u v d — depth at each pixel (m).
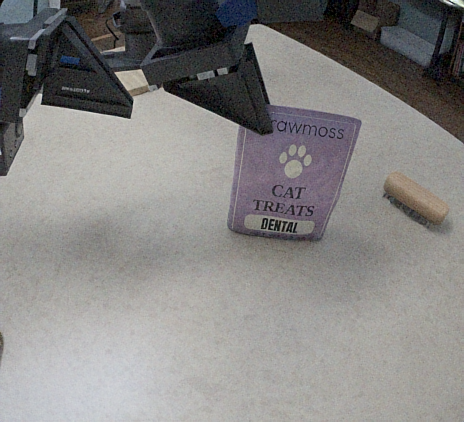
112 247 0.419
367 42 3.127
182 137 0.568
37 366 0.312
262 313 0.383
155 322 0.363
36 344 0.328
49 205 0.451
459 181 0.575
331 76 0.772
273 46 0.852
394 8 3.080
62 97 0.297
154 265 0.409
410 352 0.362
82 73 0.290
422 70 2.882
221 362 0.343
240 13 0.275
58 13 0.278
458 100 2.594
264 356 0.351
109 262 0.405
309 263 0.432
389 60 2.892
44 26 0.240
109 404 0.301
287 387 0.331
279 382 0.334
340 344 0.365
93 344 0.339
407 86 2.573
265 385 0.331
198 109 0.626
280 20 0.256
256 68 0.330
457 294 0.417
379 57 2.899
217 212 0.471
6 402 0.277
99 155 0.524
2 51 0.240
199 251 0.428
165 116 0.603
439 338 0.375
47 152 0.519
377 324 0.384
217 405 0.314
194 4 0.264
